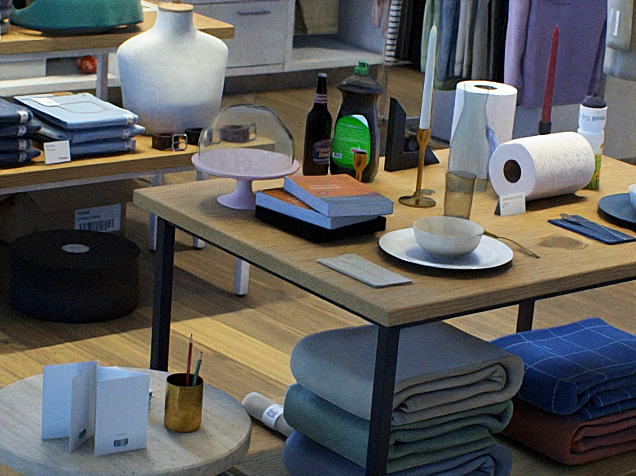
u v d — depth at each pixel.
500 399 3.759
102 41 5.472
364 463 3.618
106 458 3.302
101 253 5.339
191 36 5.383
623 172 4.376
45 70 7.639
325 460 3.730
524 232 3.817
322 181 3.757
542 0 6.319
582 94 6.583
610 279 3.650
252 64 8.198
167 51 5.338
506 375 3.801
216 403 3.592
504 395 3.766
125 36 5.520
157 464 3.296
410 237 3.667
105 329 5.216
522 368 3.775
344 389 3.621
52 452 3.308
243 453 3.442
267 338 5.253
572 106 7.101
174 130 5.381
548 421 4.008
